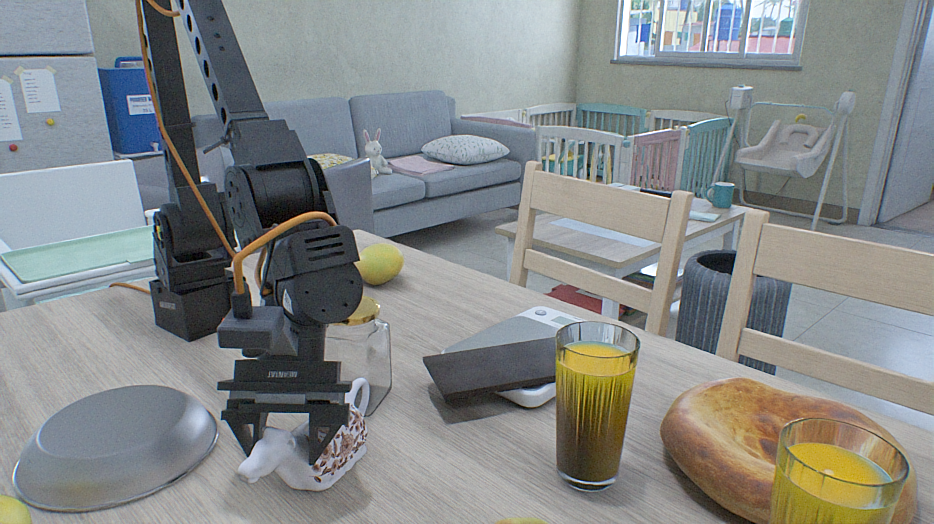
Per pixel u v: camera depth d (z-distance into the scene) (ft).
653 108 16.315
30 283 3.378
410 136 13.011
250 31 11.154
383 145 12.578
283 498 1.874
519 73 16.087
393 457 2.058
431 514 1.815
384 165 11.247
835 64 13.188
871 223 13.532
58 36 7.622
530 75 16.385
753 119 14.615
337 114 11.869
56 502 1.824
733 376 2.562
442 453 2.080
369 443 2.128
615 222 4.204
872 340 8.385
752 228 3.445
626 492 1.907
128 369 2.588
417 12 13.486
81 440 1.932
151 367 2.605
